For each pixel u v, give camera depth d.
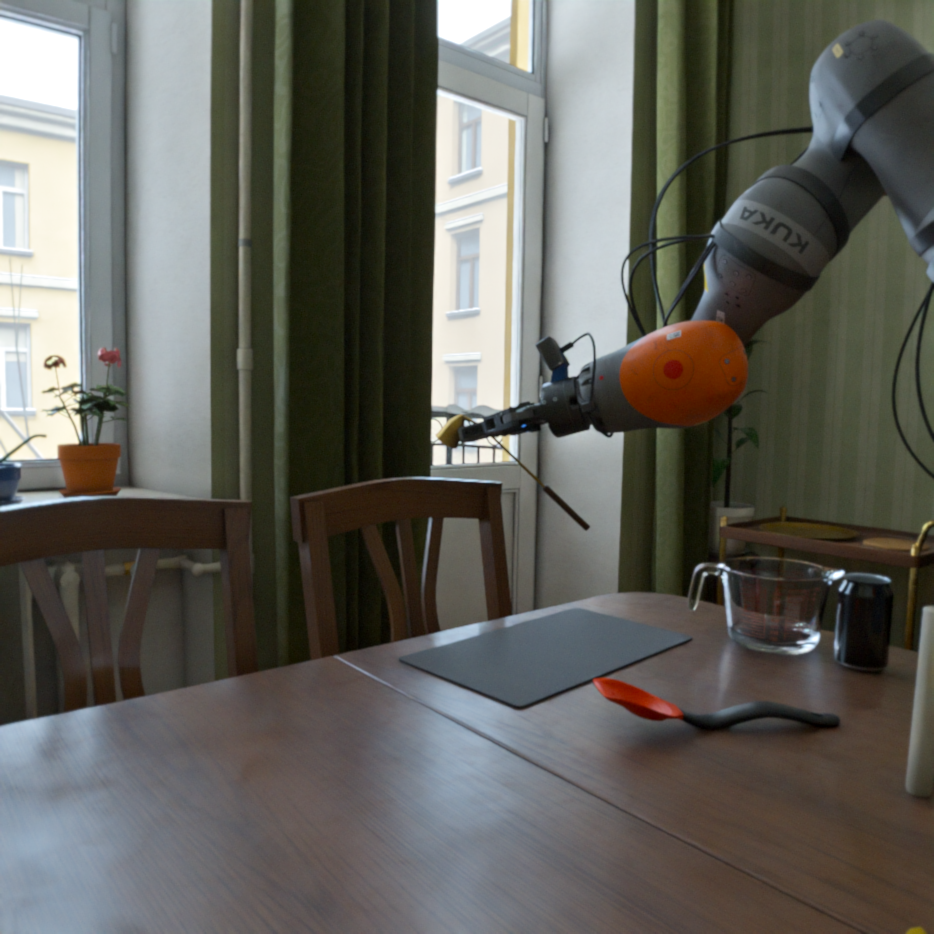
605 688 0.779
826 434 2.769
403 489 1.278
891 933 0.469
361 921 0.481
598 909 0.497
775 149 2.867
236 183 1.776
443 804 0.629
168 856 0.545
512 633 1.098
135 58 1.927
